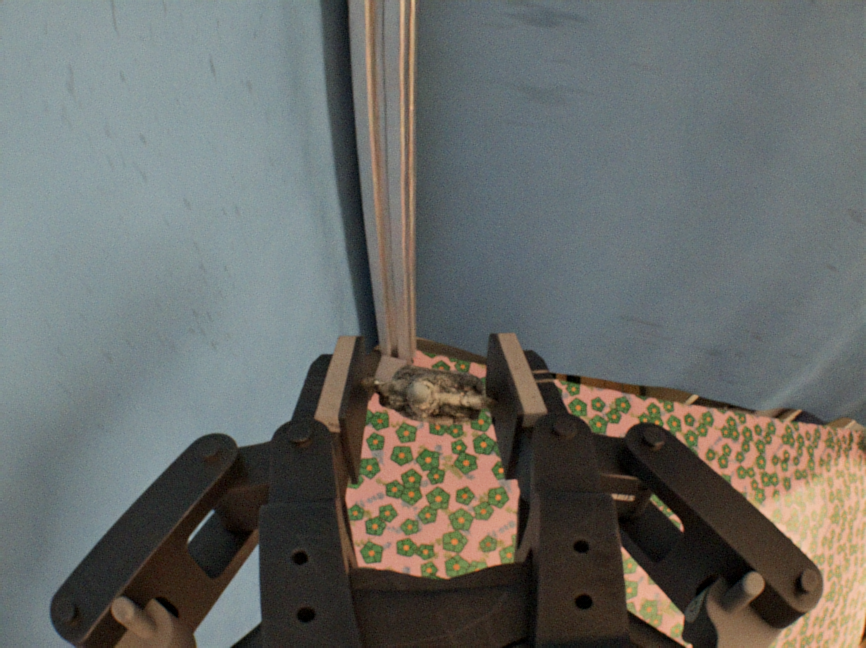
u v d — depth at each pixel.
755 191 0.210
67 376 0.073
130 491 0.098
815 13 0.087
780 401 0.392
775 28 0.116
